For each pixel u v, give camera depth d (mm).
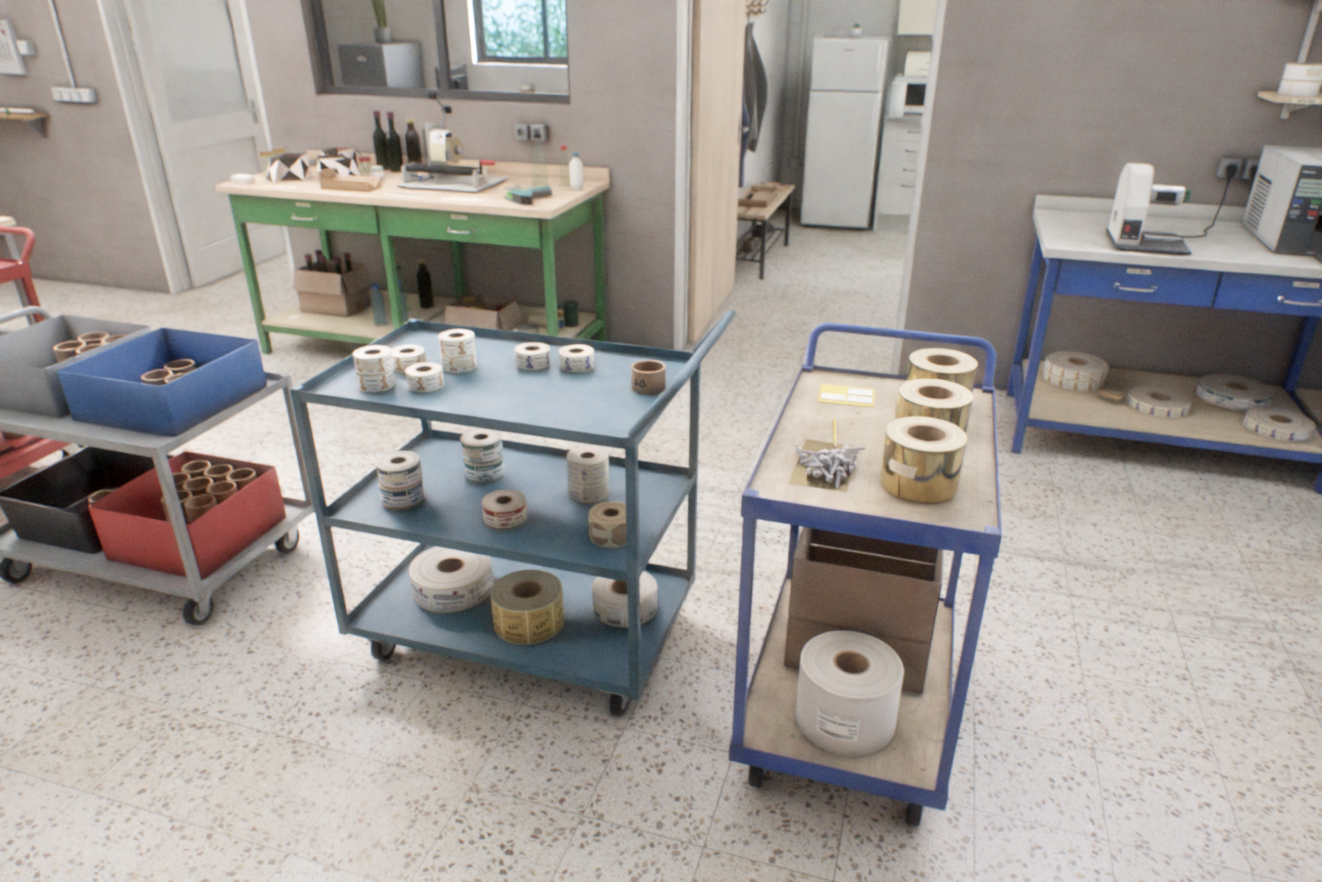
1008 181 4044
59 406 2658
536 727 2406
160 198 5577
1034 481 3632
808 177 7301
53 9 5111
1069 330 4245
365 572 3041
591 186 4445
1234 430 3630
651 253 4698
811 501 1808
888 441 1810
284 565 3075
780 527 3310
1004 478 3653
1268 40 3546
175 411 2546
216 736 2371
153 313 5448
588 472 2435
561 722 2423
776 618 2558
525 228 4059
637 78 4331
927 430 1855
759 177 7215
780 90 7553
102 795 2196
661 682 2565
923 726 2184
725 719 2436
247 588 2956
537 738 2370
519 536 2329
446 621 2585
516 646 2488
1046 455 3837
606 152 4535
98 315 5409
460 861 2035
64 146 5530
